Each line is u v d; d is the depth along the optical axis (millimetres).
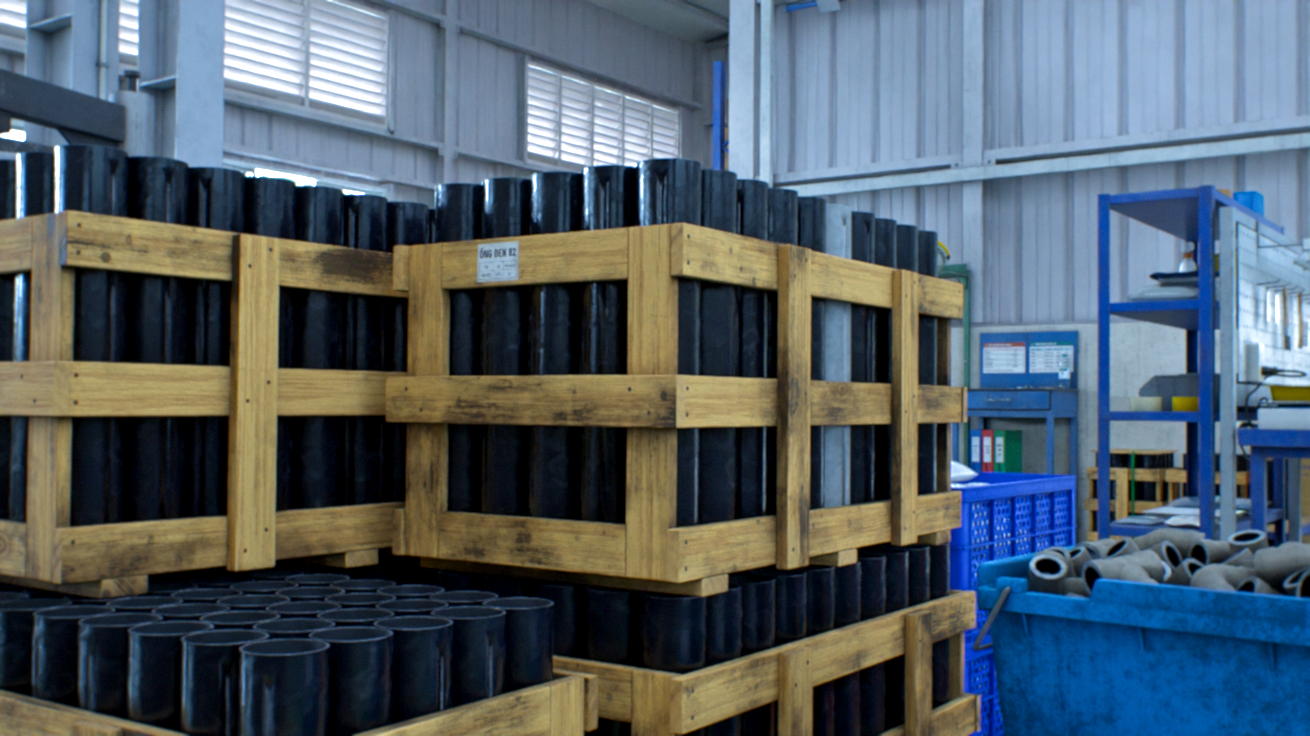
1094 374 7926
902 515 2013
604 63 17657
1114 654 1306
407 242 1951
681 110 18883
